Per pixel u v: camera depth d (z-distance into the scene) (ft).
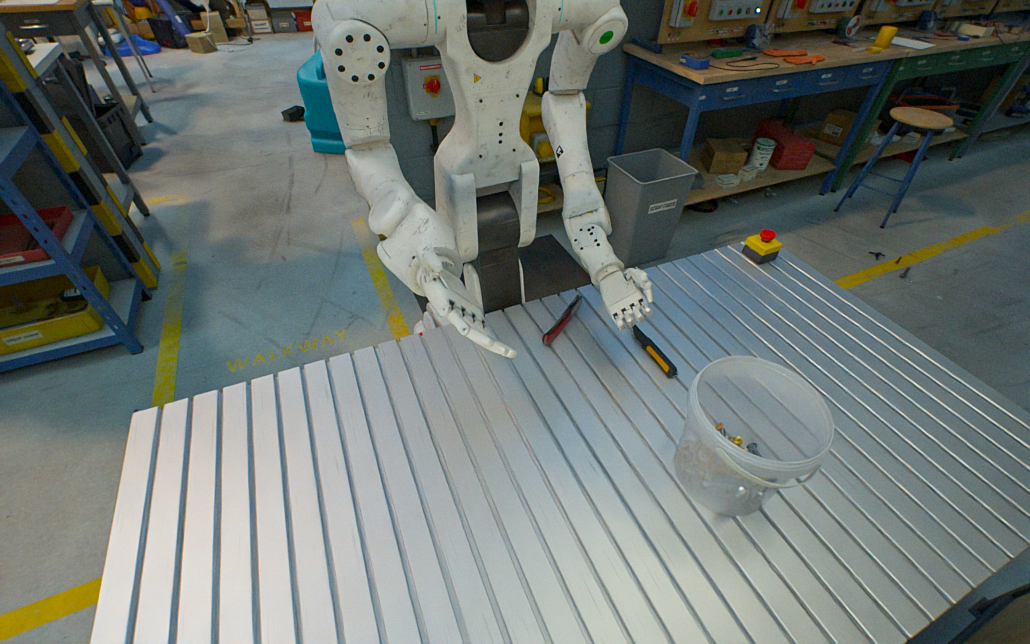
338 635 2.097
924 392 3.235
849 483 2.699
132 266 7.116
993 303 7.869
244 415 2.920
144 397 5.946
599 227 3.299
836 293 4.006
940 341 7.143
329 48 2.188
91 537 4.675
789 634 2.141
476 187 3.140
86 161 6.445
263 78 15.626
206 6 18.181
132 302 6.683
